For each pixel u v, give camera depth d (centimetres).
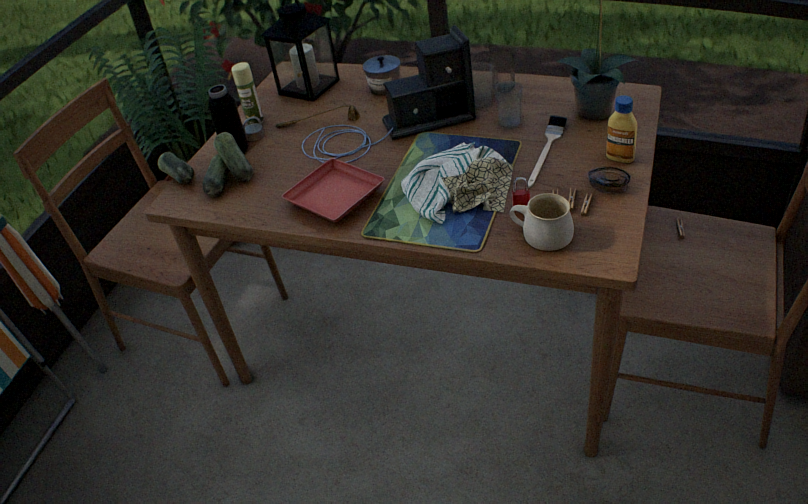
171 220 175.1
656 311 168.8
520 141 179.9
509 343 226.8
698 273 176.2
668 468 186.5
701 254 181.1
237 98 274.8
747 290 169.8
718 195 234.5
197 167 189.6
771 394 170.5
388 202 167.5
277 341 239.0
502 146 179.1
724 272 175.3
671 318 166.6
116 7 245.7
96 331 252.2
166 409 222.1
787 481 177.2
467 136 184.2
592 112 181.5
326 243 161.9
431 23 224.6
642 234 149.9
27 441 217.1
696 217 191.8
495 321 234.4
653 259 181.9
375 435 207.0
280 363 231.6
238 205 174.3
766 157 215.8
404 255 156.3
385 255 158.3
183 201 178.6
